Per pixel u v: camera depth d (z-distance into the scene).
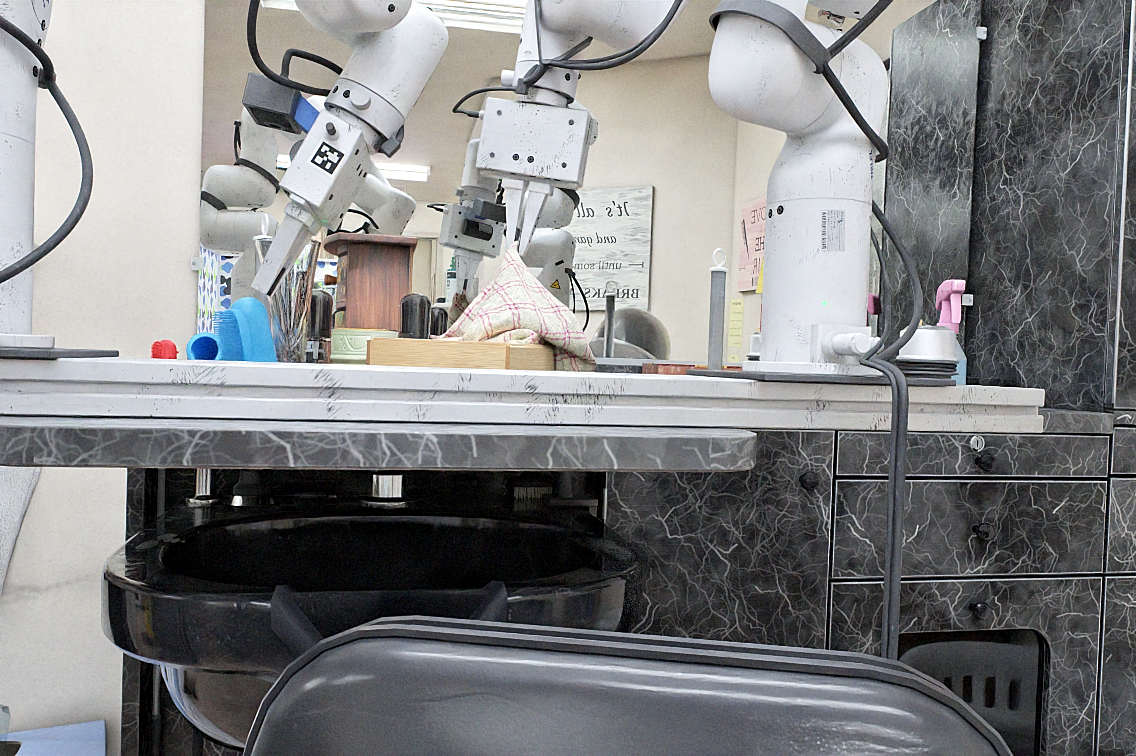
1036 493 1.299
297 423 0.631
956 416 0.780
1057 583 1.311
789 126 0.790
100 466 0.557
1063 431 1.302
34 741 1.197
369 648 0.434
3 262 0.646
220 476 1.112
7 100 0.643
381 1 0.783
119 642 0.689
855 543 1.239
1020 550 1.296
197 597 0.657
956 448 1.268
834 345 0.760
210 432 0.570
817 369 0.767
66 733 1.266
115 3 1.342
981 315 1.617
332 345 1.067
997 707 1.510
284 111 0.845
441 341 0.884
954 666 1.623
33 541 1.342
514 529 1.030
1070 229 1.414
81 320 1.346
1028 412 0.805
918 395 0.770
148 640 0.669
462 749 0.409
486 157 1.046
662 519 1.178
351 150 0.826
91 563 1.360
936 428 0.776
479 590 0.695
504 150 1.043
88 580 1.360
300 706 0.427
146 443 0.562
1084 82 1.394
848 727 0.389
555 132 1.033
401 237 1.152
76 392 0.622
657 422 0.715
